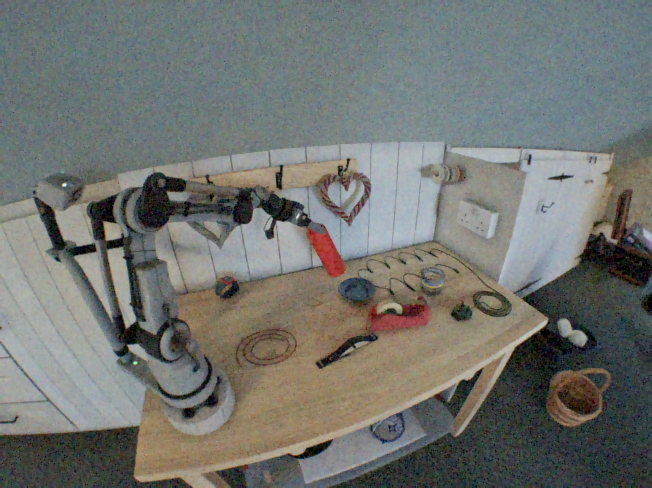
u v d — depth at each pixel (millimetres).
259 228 808
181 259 757
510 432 911
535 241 1453
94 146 449
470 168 832
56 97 288
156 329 334
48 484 613
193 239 748
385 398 472
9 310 573
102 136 430
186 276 784
